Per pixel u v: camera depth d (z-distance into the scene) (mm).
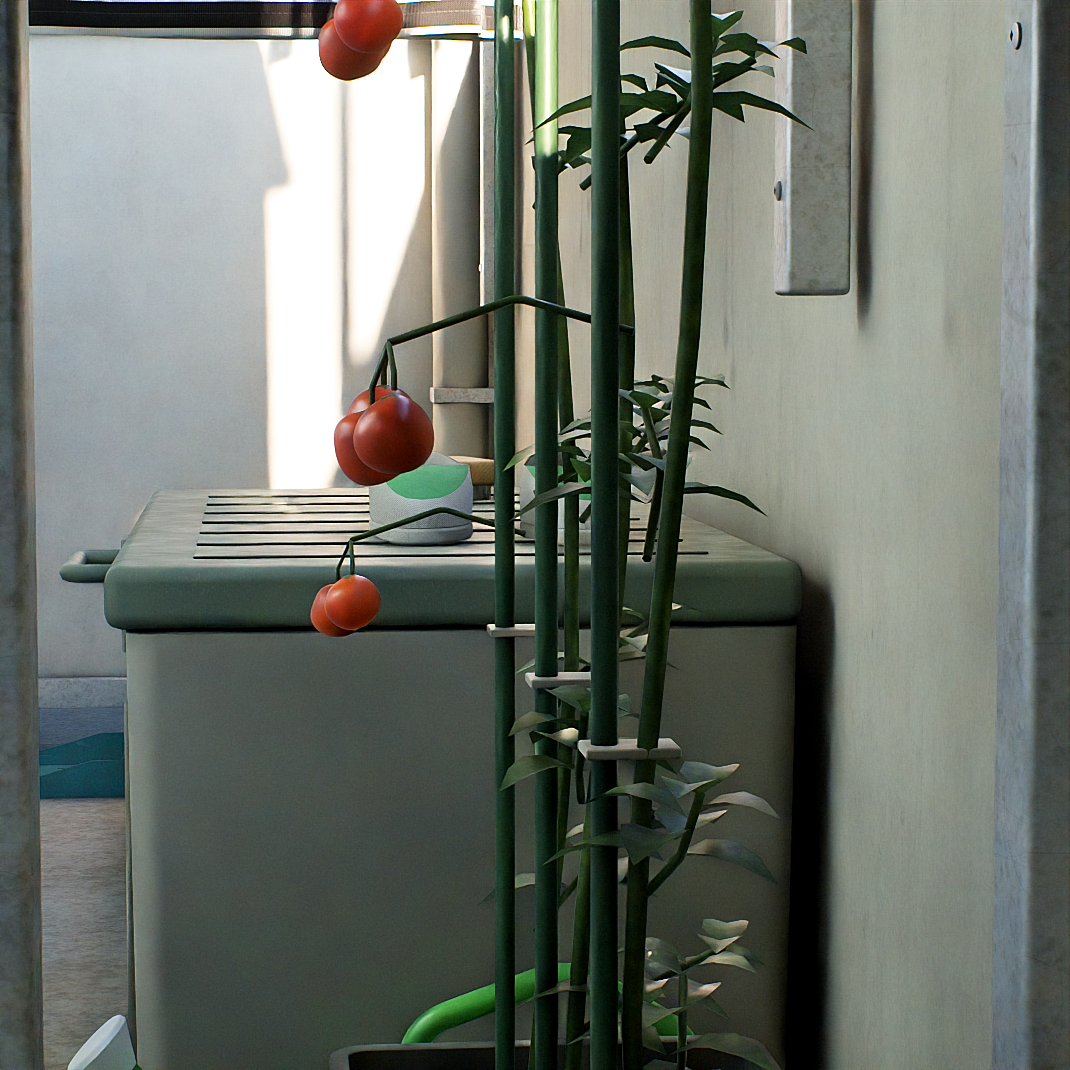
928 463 1419
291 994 1634
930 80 1409
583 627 1638
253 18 1877
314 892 1630
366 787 1628
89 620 3721
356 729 1624
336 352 3730
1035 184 763
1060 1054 782
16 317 734
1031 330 766
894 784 1501
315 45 3695
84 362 3694
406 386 3744
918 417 1440
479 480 2175
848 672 1614
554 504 1138
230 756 1617
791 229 1538
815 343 1701
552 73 1124
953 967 1377
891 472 1502
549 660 1142
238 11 1875
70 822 3290
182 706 1611
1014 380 781
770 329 1848
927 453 1421
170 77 3677
